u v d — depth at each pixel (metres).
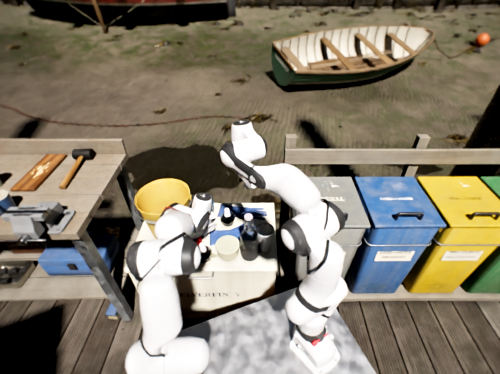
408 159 1.654
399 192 1.574
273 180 0.939
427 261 1.622
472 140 2.098
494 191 1.592
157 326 0.804
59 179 1.442
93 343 1.644
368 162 1.665
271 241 1.551
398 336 1.680
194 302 1.632
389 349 1.627
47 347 1.631
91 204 1.305
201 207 1.264
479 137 2.025
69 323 1.741
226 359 1.210
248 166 0.988
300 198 0.868
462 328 1.721
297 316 0.989
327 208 0.900
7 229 1.189
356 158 1.646
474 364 1.579
